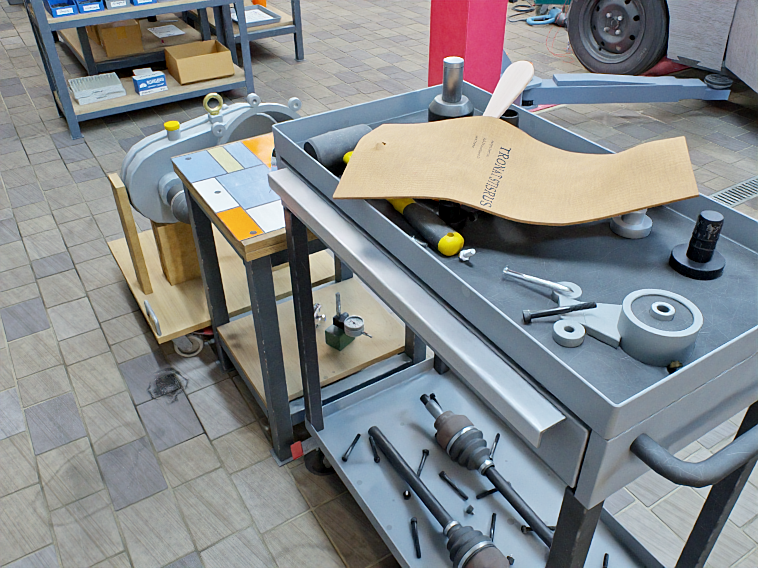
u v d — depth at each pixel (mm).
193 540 1394
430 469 1371
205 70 3237
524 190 850
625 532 1219
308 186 998
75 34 3676
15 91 3532
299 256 1175
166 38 3598
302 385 1390
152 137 1726
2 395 1735
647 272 786
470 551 1139
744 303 736
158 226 1787
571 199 805
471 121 945
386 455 1376
